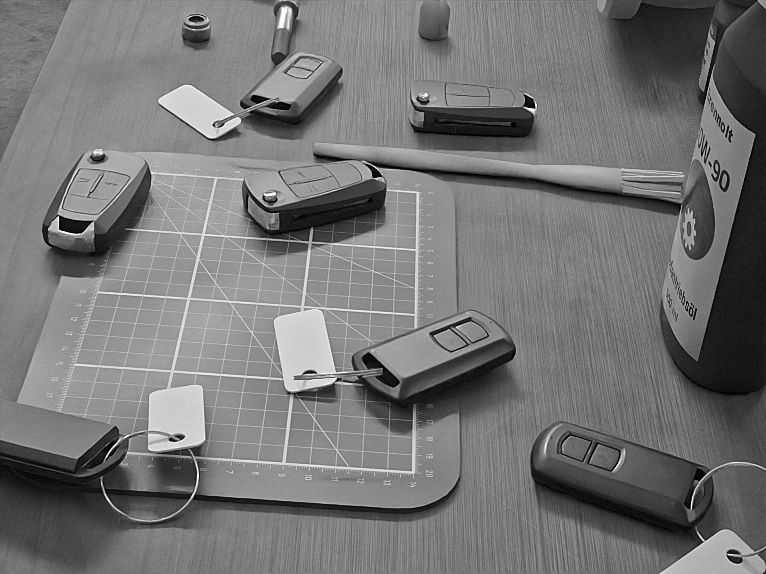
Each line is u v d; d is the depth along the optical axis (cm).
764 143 54.3
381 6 89.3
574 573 52.7
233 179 71.8
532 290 66.5
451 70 83.2
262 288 64.7
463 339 60.8
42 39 269.4
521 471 56.8
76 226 65.5
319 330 61.8
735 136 55.4
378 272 66.3
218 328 62.2
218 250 66.8
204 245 67.1
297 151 74.9
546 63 84.7
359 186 69.4
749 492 56.7
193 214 69.1
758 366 60.5
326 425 57.7
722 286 58.4
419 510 54.6
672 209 72.9
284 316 62.9
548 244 69.6
